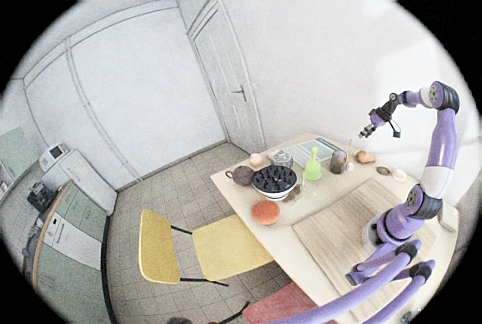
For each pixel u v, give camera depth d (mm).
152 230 490
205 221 1317
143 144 2006
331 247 290
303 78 673
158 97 1745
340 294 169
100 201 1466
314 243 318
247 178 555
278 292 395
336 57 415
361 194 389
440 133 69
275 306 338
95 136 1524
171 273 384
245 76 1079
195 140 2404
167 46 1327
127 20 699
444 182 66
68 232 678
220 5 540
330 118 697
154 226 521
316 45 441
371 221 267
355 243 270
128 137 1827
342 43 329
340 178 494
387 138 439
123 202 1861
